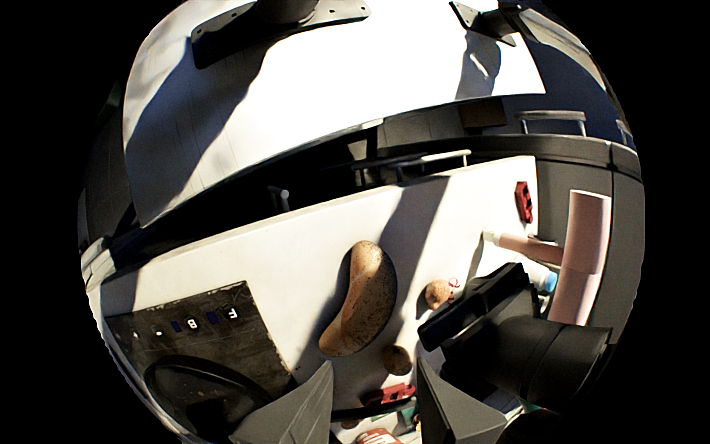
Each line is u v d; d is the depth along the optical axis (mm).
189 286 214
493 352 131
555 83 760
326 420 98
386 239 306
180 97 158
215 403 224
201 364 196
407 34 243
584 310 179
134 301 176
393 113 253
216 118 181
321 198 477
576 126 757
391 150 1073
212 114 178
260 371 256
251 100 192
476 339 142
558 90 766
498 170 383
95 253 292
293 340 275
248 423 59
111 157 608
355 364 321
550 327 105
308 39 199
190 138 173
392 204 302
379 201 294
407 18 238
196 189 185
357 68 227
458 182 343
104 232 638
